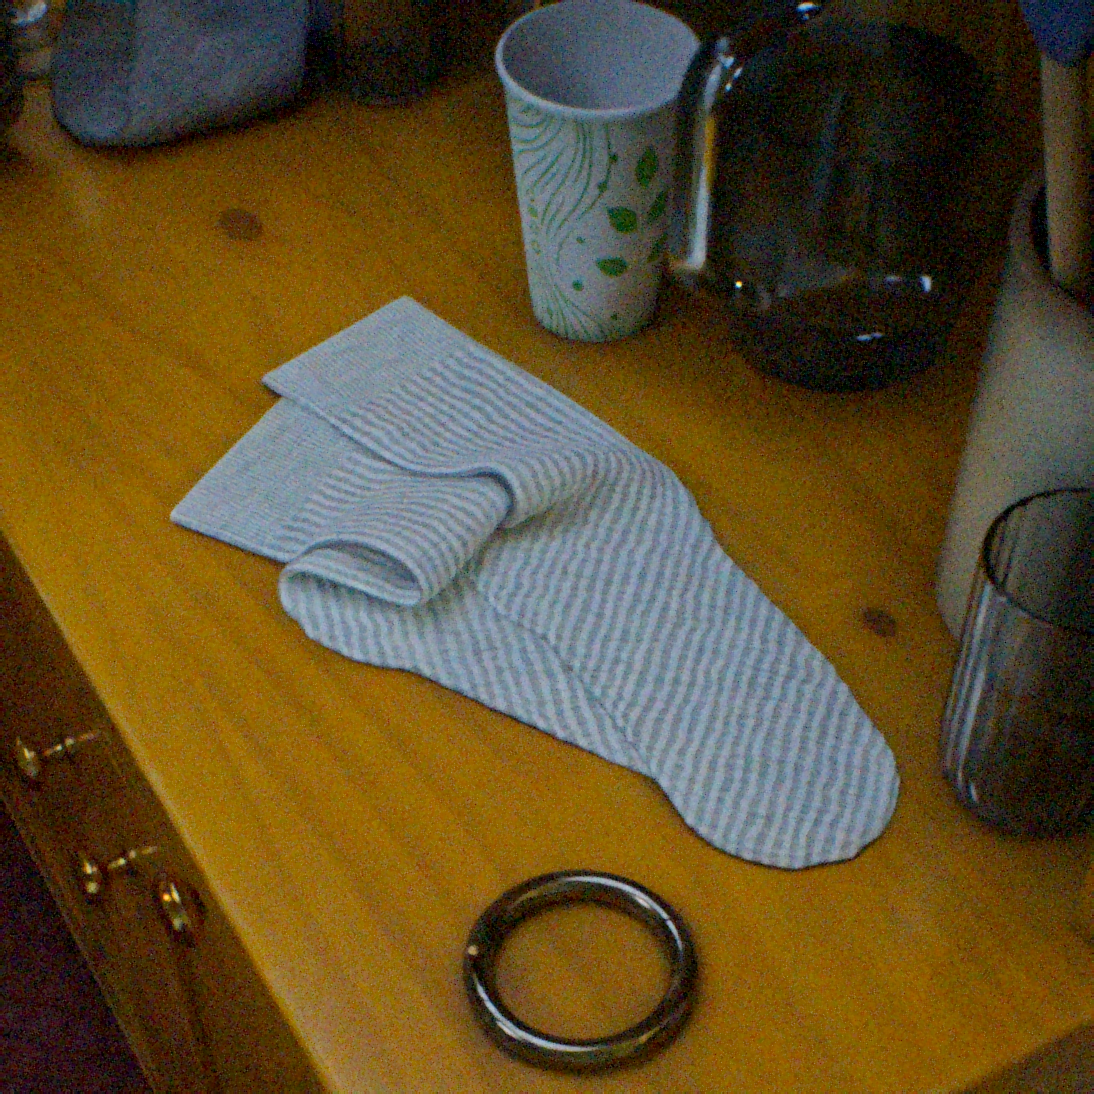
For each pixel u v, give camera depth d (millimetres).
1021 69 840
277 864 651
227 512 750
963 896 644
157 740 684
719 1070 603
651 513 749
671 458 776
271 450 772
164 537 747
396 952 629
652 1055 606
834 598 728
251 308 832
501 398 791
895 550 744
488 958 618
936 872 650
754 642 704
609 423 788
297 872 649
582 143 737
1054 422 613
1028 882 647
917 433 785
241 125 914
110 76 918
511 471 717
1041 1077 627
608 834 659
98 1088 1649
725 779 665
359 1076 601
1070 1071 682
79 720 1020
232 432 784
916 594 729
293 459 769
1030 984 623
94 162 895
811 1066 604
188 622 720
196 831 660
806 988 621
